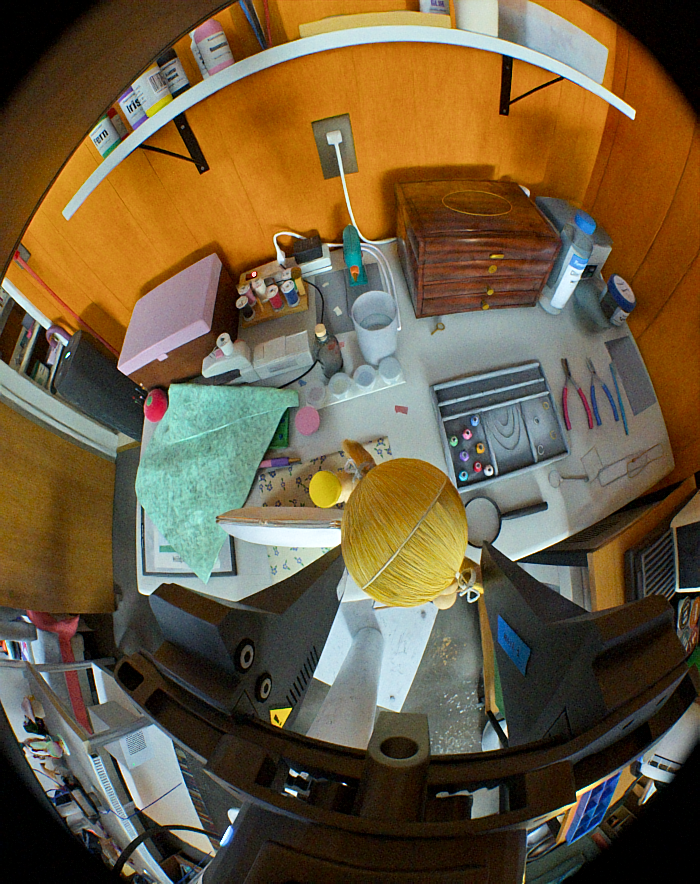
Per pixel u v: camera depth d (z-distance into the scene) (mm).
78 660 807
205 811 634
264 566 391
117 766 592
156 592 53
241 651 51
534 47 99
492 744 620
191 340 437
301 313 526
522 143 335
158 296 468
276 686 63
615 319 376
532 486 353
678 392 260
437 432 407
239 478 432
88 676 822
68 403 1156
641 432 320
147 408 488
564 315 424
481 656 837
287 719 65
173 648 55
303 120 325
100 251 395
